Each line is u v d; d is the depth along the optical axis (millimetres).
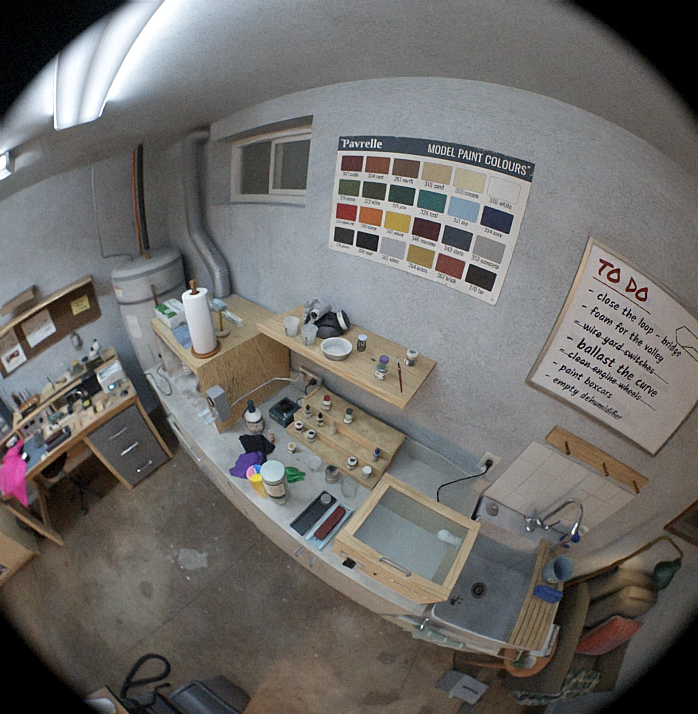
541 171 406
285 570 1333
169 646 676
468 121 433
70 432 965
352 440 1090
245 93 552
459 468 988
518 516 911
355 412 1150
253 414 1084
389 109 515
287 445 1122
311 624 1058
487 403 821
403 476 1057
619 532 596
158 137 839
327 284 987
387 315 901
